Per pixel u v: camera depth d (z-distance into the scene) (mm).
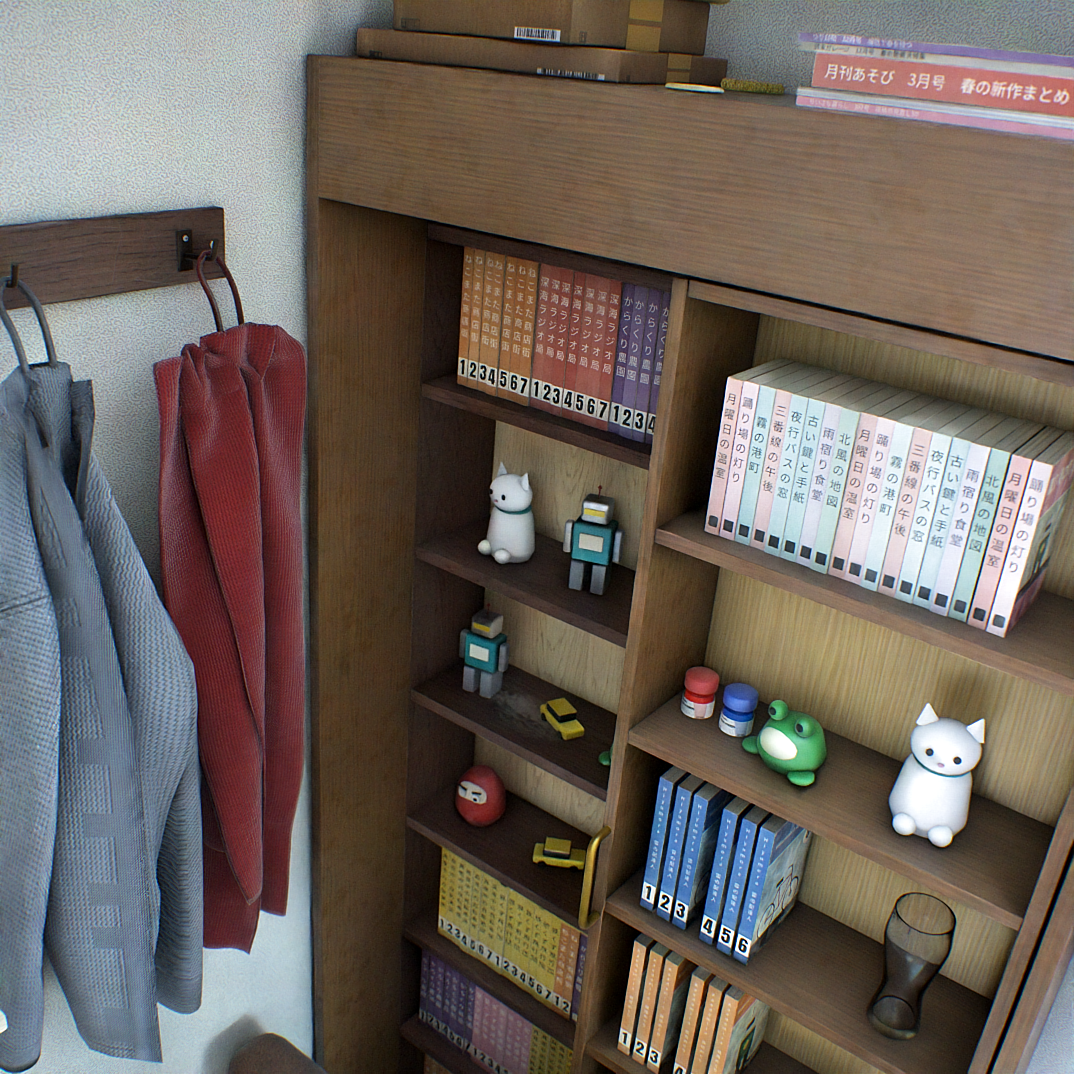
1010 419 923
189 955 1208
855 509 932
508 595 1399
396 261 1282
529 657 1627
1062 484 879
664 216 918
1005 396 943
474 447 1513
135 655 1014
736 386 965
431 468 1454
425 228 1303
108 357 1053
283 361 1096
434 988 1810
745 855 1100
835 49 847
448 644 1612
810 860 1212
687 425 1013
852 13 1100
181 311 1103
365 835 1596
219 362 1036
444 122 1029
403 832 1674
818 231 841
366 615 1442
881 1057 1045
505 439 1533
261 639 1163
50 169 948
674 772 1148
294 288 1210
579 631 1552
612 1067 1291
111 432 1082
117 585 991
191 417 1043
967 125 808
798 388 955
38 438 880
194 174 1064
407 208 1088
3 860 1023
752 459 979
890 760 1107
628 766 1150
